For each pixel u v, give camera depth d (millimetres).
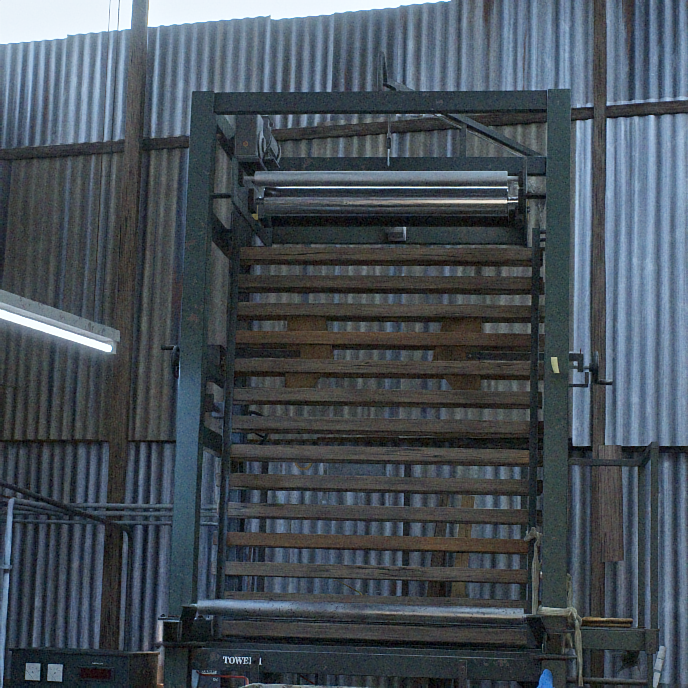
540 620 5942
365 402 6701
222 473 6691
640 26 8591
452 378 6736
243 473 6690
